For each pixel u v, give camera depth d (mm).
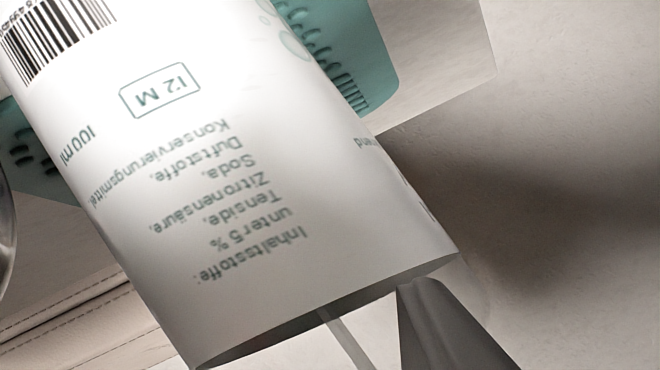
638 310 633
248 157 120
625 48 659
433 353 60
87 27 125
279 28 135
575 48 666
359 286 115
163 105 121
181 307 121
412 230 123
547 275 649
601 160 652
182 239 119
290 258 116
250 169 119
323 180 121
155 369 694
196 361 123
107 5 125
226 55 125
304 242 117
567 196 653
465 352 59
